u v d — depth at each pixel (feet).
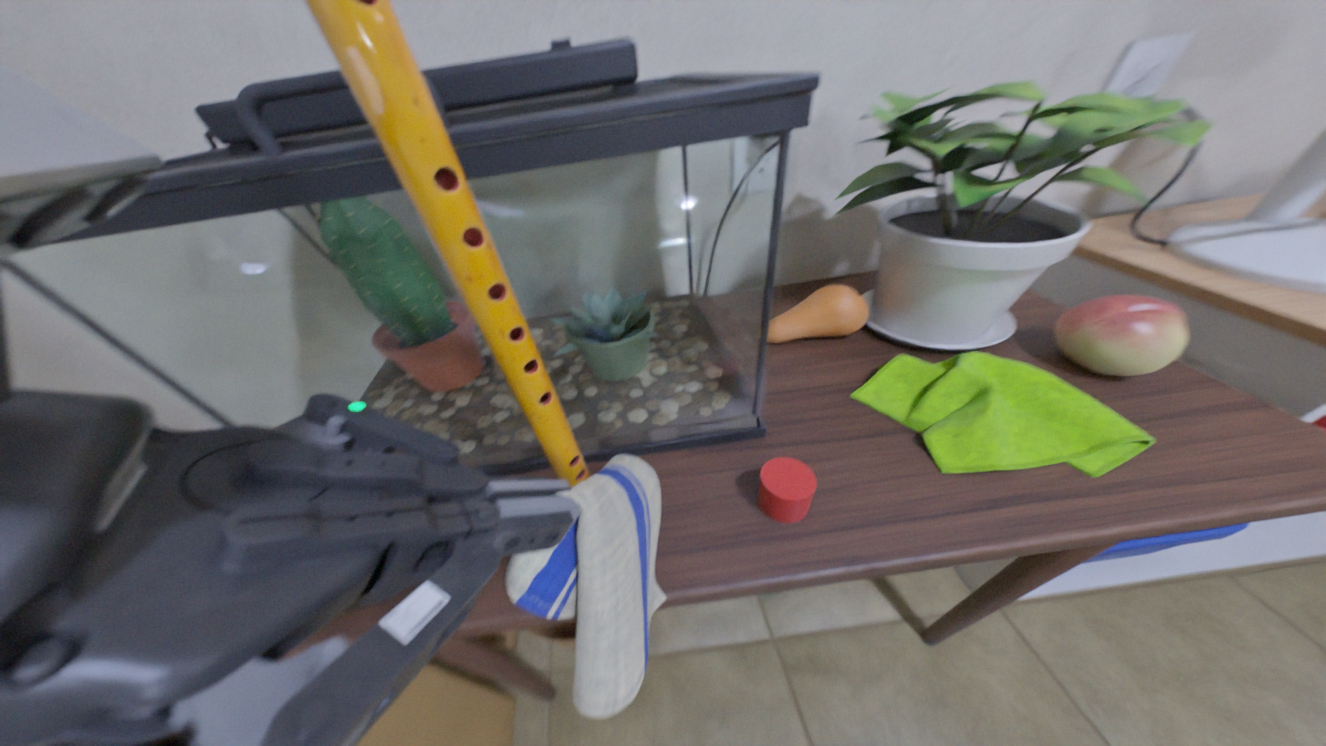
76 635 0.224
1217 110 1.672
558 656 2.696
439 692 1.800
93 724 0.224
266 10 1.198
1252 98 1.653
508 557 1.004
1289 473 0.928
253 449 0.352
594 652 0.605
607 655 0.613
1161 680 2.239
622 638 0.626
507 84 0.887
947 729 2.190
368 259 1.082
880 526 0.949
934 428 1.107
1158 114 0.905
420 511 0.378
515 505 0.469
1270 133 1.763
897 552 0.898
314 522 0.317
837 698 2.349
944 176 1.170
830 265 2.008
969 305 1.270
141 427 0.289
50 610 0.222
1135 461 0.999
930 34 1.398
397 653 0.275
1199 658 2.291
